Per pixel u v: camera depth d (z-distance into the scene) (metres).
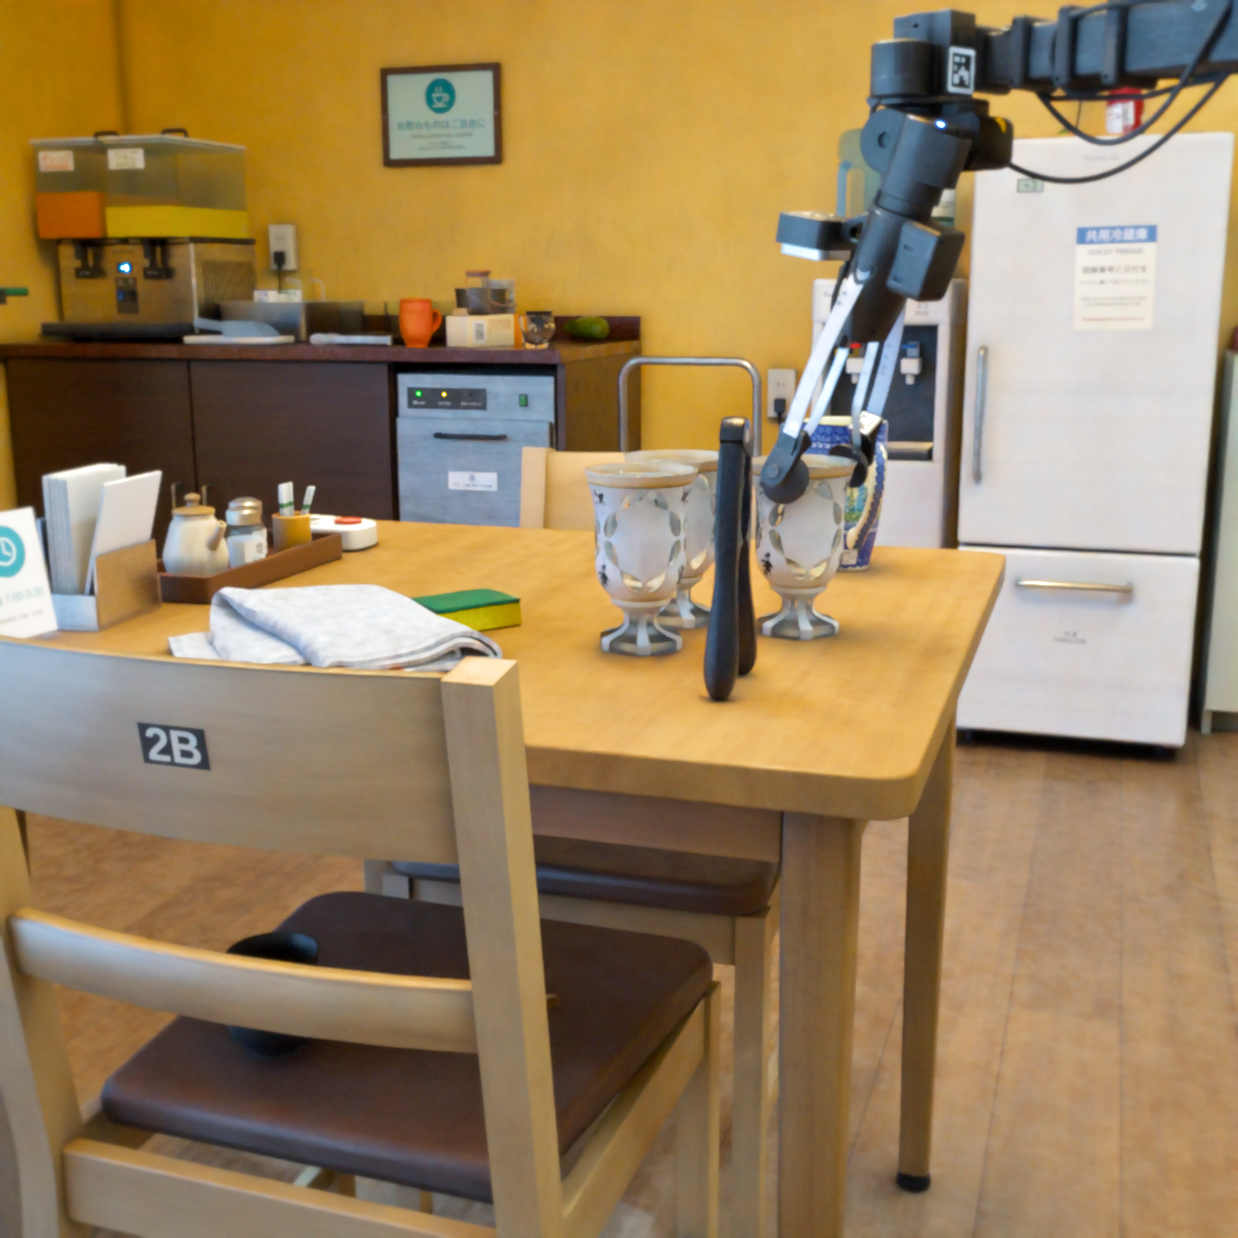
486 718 0.791
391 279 4.075
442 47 3.895
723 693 1.029
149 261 3.805
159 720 0.854
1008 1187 1.702
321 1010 0.895
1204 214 2.899
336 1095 1.052
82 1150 1.045
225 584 1.365
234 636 1.141
